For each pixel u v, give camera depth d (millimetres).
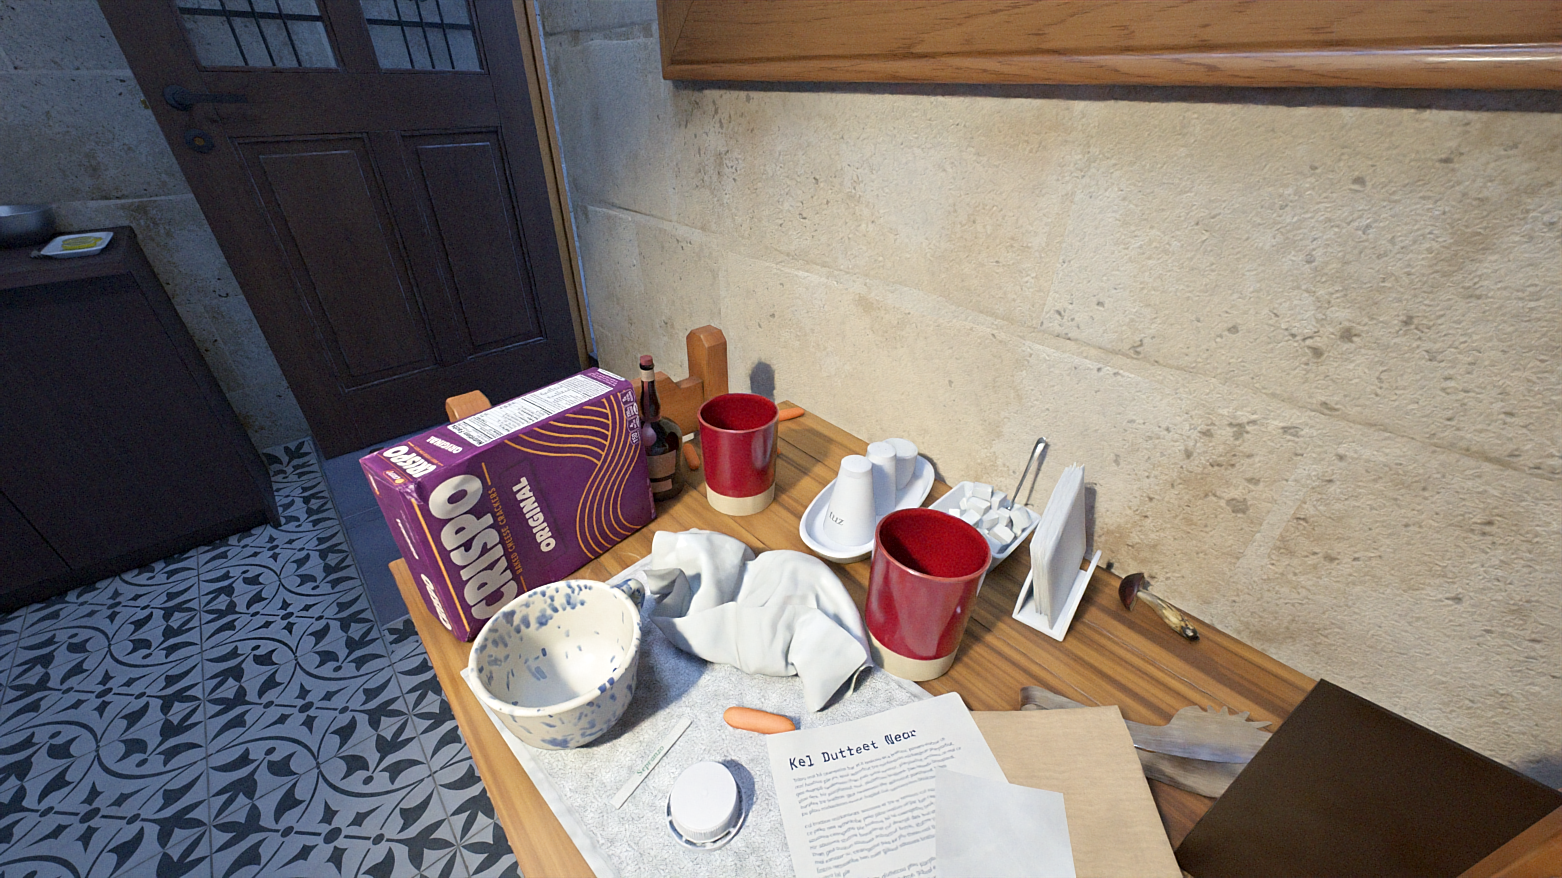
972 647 476
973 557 439
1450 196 332
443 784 1108
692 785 358
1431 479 379
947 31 490
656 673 448
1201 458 478
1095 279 491
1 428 1279
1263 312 414
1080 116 458
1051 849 342
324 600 1495
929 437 692
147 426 1434
